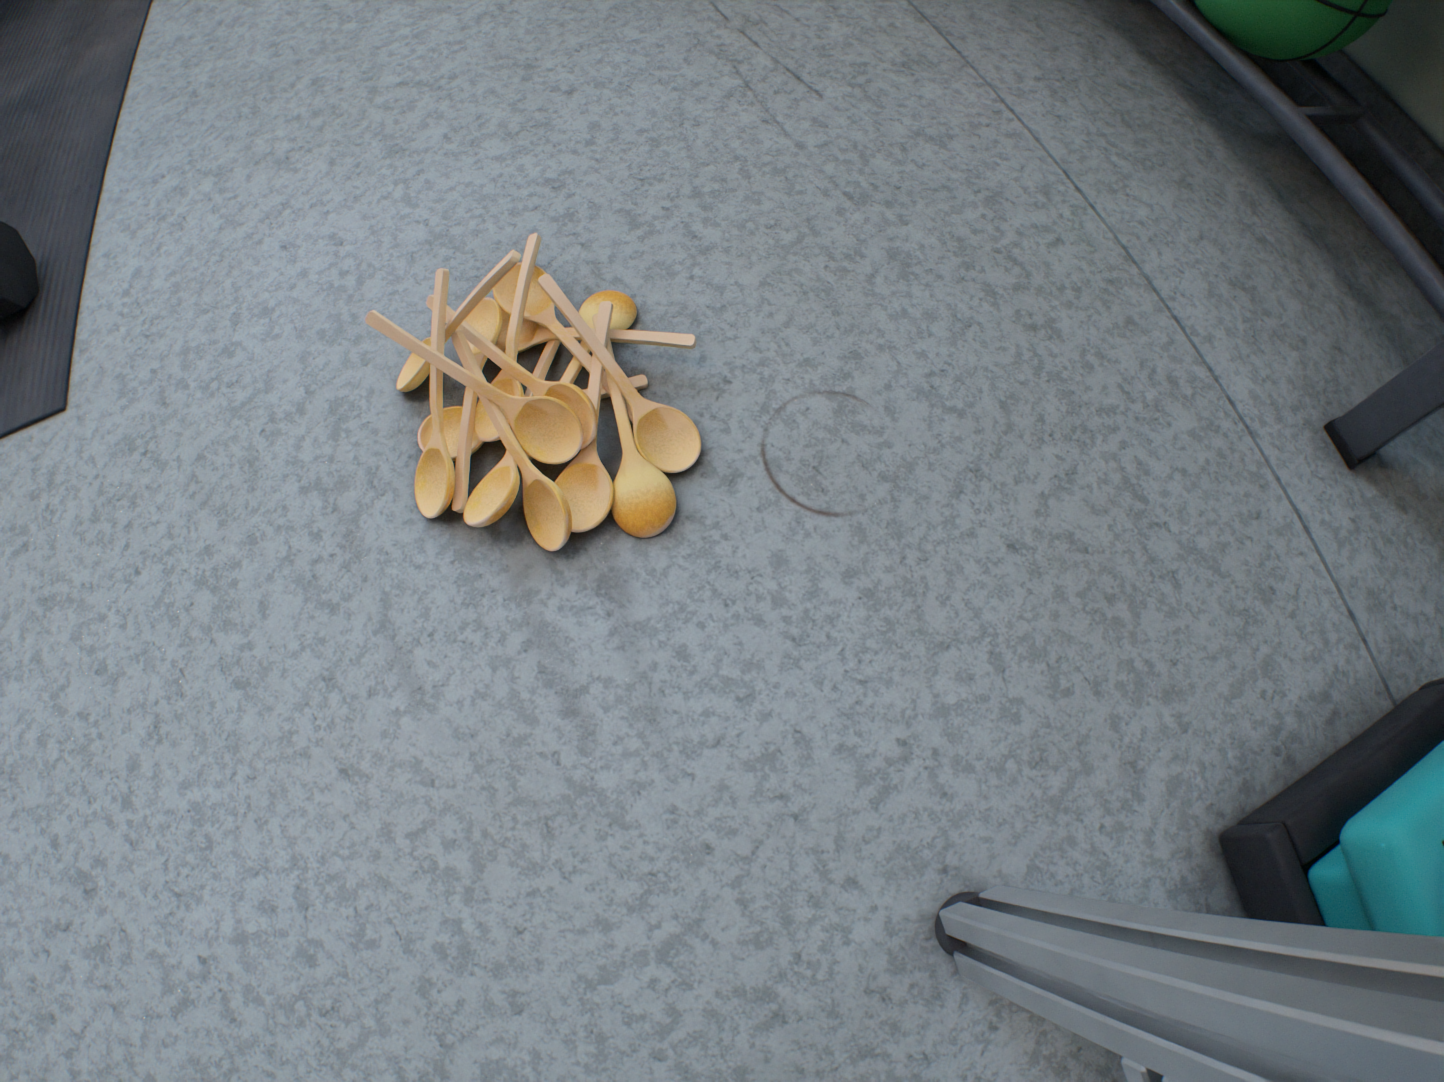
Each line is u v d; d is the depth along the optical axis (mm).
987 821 399
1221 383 531
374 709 410
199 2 725
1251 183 644
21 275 500
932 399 508
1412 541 484
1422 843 253
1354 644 448
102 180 586
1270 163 663
